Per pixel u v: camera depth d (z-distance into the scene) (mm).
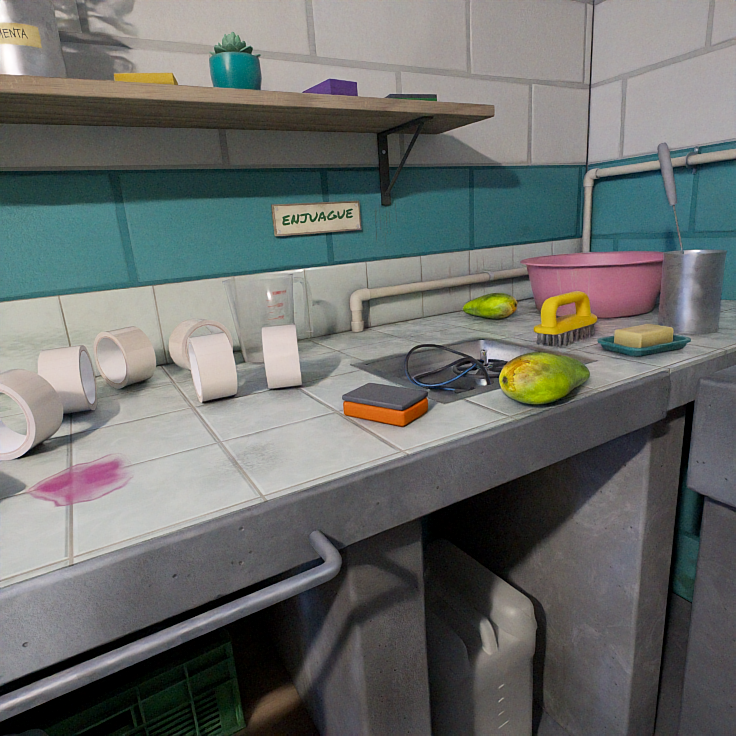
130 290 910
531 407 614
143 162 892
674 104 1210
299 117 890
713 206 1179
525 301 1372
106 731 812
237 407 692
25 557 387
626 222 1370
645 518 828
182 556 404
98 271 890
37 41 672
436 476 523
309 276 1075
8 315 828
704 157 1139
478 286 1312
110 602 382
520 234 1365
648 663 932
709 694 788
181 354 826
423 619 615
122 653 340
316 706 777
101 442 603
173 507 444
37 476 525
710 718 794
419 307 1232
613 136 1355
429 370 927
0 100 664
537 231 1393
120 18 835
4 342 833
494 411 610
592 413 633
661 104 1235
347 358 909
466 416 601
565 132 1372
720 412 661
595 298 1067
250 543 431
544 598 1065
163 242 932
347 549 542
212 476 496
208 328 902
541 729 1098
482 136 1239
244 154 973
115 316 907
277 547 445
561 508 975
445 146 1192
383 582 571
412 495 511
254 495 454
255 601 381
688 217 1232
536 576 1074
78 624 374
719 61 1115
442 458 522
